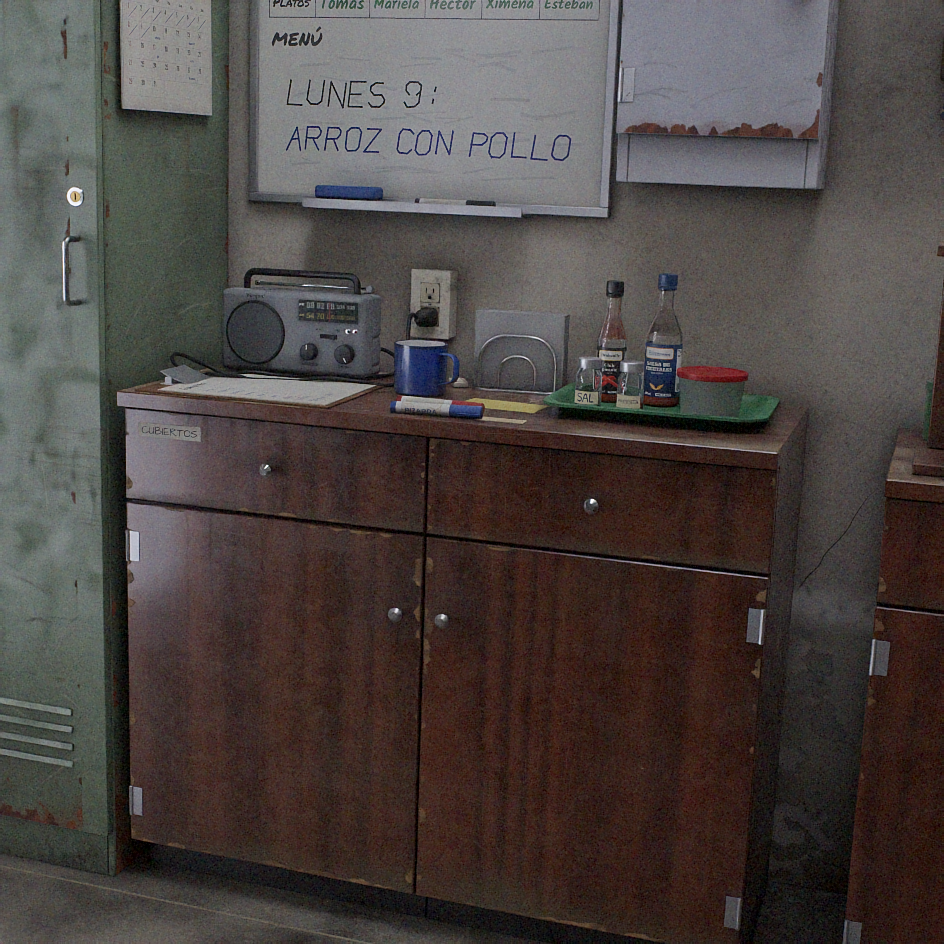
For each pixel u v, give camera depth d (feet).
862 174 7.376
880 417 7.570
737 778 6.800
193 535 7.469
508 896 7.287
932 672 6.405
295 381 7.785
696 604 6.707
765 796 7.486
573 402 7.370
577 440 6.670
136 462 7.495
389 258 8.249
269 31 8.182
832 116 7.369
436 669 7.180
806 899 8.036
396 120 8.048
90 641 7.693
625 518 6.736
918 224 7.337
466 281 8.133
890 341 7.484
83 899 7.756
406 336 7.752
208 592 7.504
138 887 7.904
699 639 6.733
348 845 7.523
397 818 7.404
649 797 6.955
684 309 7.783
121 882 7.951
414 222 8.164
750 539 6.572
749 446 6.518
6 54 7.204
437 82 7.936
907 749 6.503
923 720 6.456
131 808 7.891
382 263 8.268
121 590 7.773
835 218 7.457
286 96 8.222
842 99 7.340
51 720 7.867
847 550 7.750
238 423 7.270
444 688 7.186
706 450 6.493
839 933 7.689
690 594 6.707
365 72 8.052
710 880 6.936
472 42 7.835
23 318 7.454
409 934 7.529
